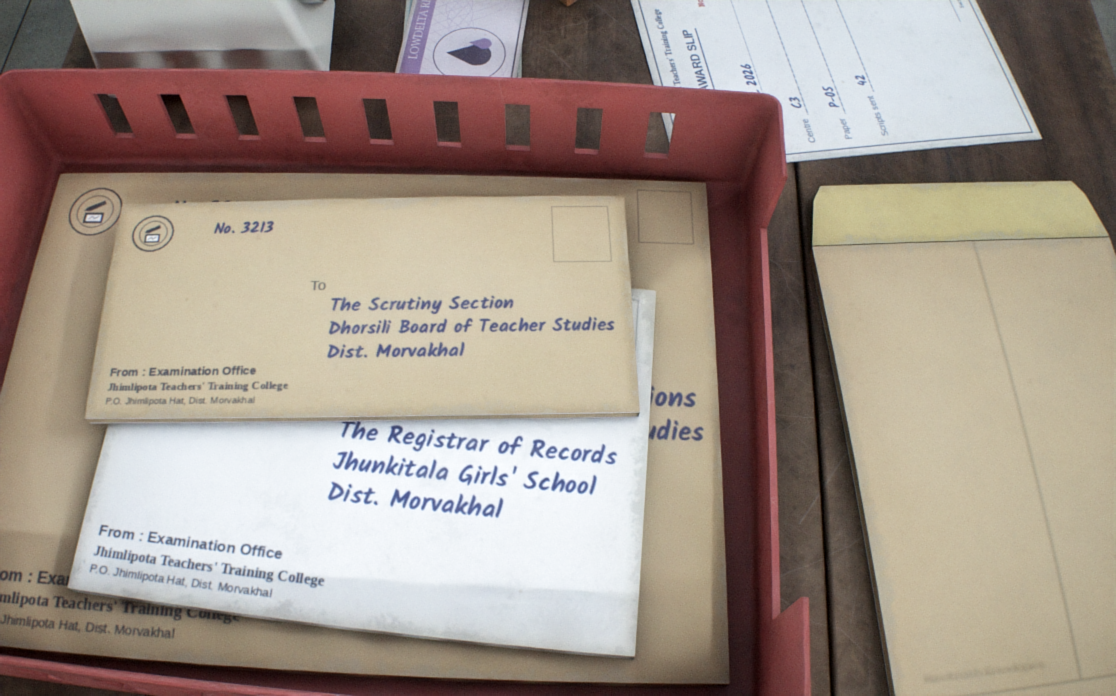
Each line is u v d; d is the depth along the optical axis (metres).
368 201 0.482
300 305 0.458
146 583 0.409
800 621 0.359
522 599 0.411
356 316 0.456
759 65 0.559
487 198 0.484
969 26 0.576
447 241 0.474
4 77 0.466
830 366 0.481
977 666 0.413
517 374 0.446
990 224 0.508
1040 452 0.454
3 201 0.478
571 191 0.504
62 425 0.448
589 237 0.477
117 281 0.461
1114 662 0.412
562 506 0.428
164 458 0.433
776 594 0.404
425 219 0.479
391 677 0.410
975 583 0.428
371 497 0.428
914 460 0.453
